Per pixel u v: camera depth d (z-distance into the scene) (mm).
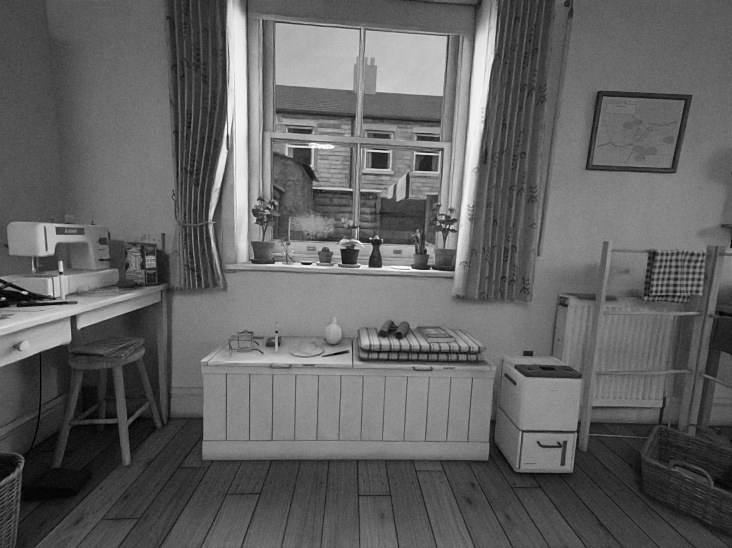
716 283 1612
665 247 1830
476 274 1680
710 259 1617
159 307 1641
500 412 1595
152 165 1640
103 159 1625
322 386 1452
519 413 1424
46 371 1585
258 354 1494
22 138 1439
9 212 1393
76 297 1253
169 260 1699
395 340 1506
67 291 1272
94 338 1727
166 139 1629
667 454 1587
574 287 1831
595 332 1569
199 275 1632
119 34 1565
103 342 1490
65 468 1394
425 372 1465
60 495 1244
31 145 1477
